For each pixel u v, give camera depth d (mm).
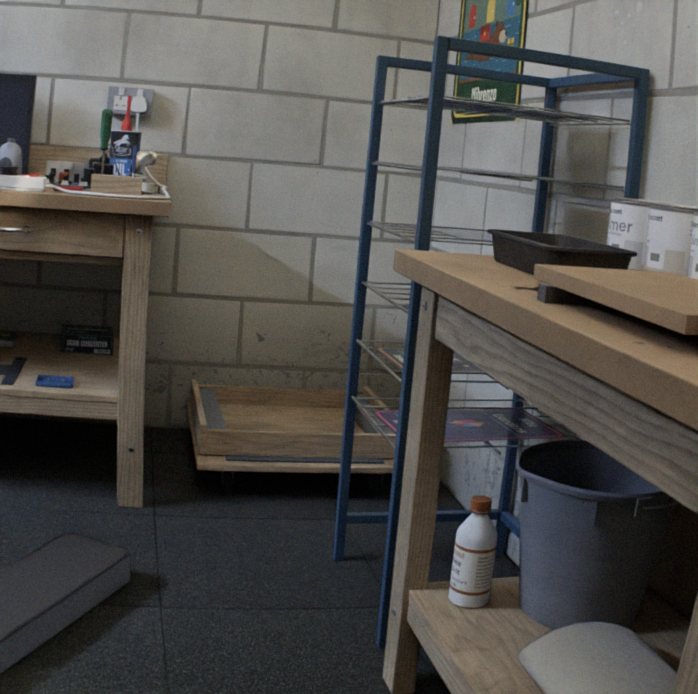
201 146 2880
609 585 1341
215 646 1612
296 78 2940
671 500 1348
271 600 1841
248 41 2883
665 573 1526
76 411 2184
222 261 2942
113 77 2776
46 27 2693
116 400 2209
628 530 1322
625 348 810
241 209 2941
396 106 3045
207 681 1480
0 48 2658
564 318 954
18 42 2673
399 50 3025
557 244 1522
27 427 2729
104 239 2149
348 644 1688
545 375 1055
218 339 2966
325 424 2768
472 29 2713
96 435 2765
